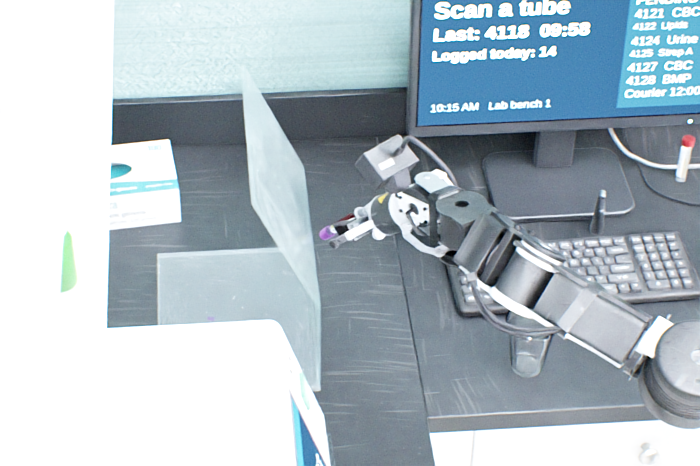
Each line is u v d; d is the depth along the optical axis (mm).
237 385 1680
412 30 2361
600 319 1883
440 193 2038
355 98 2615
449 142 2664
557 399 2224
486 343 2305
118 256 2434
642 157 2641
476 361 2277
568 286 1892
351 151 2641
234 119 2619
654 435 2302
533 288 1916
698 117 2497
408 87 2422
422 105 2433
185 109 2597
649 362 1886
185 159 2617
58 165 1183
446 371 2261
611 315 1879
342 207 2531
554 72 2422
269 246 2457
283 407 1661
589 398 2226
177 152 2631
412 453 2144
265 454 1609
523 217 2503
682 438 2311
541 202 2530
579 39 2393
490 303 2349
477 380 2248
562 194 2546
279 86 2607
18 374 1021
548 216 2506
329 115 2632
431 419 2196
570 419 2223
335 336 2310
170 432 1629
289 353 1765
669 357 1842
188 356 1711
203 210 2520
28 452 972
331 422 2184
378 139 2667
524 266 1914
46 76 1268
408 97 2430
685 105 2479
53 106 1238
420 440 2162
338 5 2518
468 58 2393
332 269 2420
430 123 2453
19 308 1067
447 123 2456
